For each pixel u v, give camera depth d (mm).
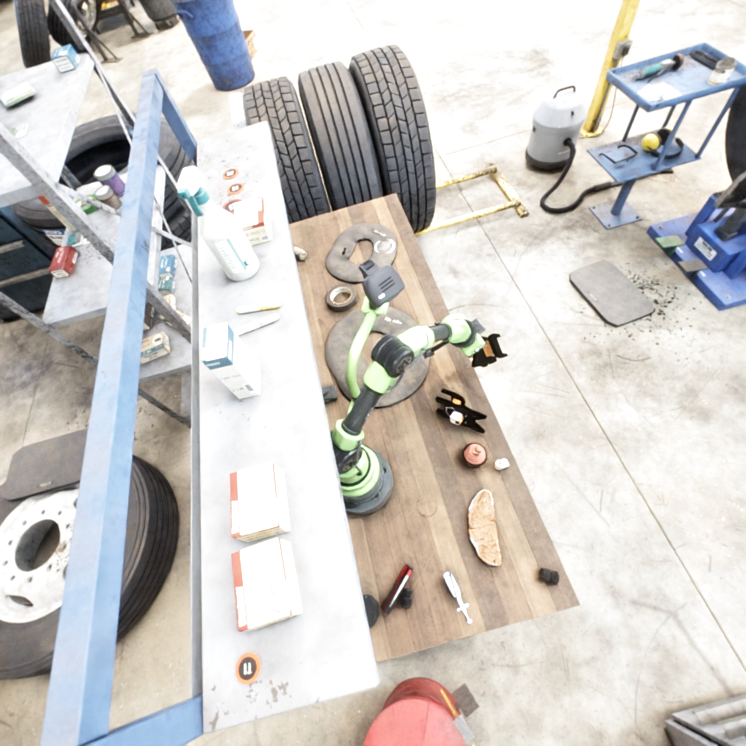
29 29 4689
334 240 1615
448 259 2624
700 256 2242
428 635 906
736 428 1832
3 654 1554
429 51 4096
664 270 2323
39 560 2025
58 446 1960
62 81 1359
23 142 1168
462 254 2627
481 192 2901
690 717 1280
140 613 1763
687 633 1498
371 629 928
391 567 987
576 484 1817
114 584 473
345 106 1921
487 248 2620
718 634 1483
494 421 1133
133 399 611
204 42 3931
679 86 1891
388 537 1022
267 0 5564
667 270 2320
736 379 1944
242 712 546
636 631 1524
